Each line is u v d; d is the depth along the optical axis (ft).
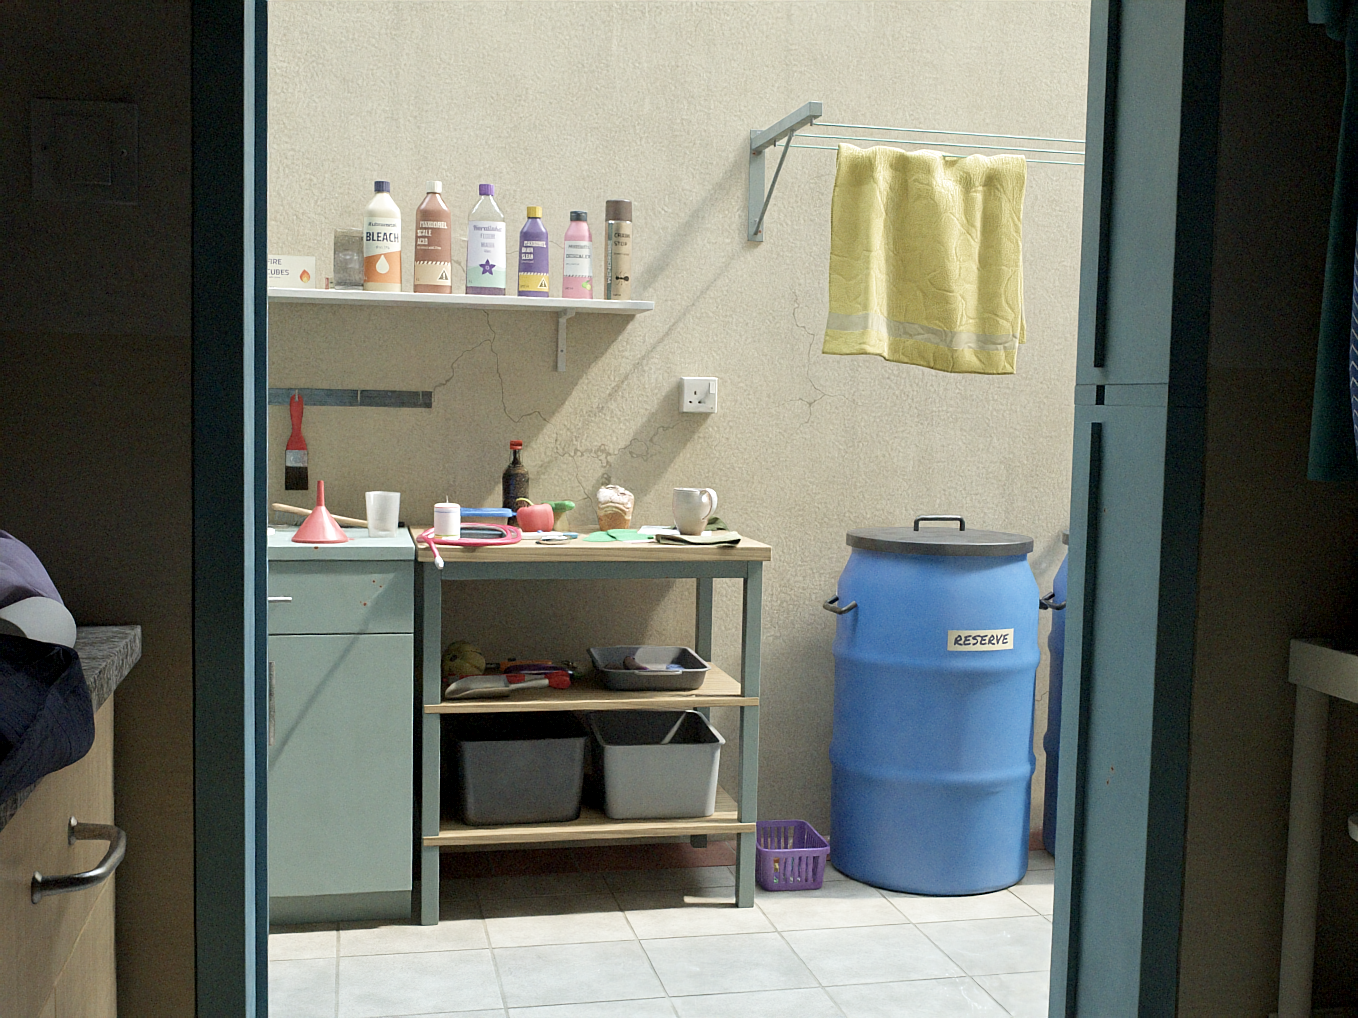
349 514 11.432
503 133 11.454
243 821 4.385
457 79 11.345
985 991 9.242
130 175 4.132
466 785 10.326
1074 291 12.606
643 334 11.822
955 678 10.840
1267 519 5.040
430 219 11.017
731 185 11.880
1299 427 5.038
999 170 11.753
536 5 11.429
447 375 11.510
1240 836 5.117
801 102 11.951
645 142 11.701
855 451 12.291
